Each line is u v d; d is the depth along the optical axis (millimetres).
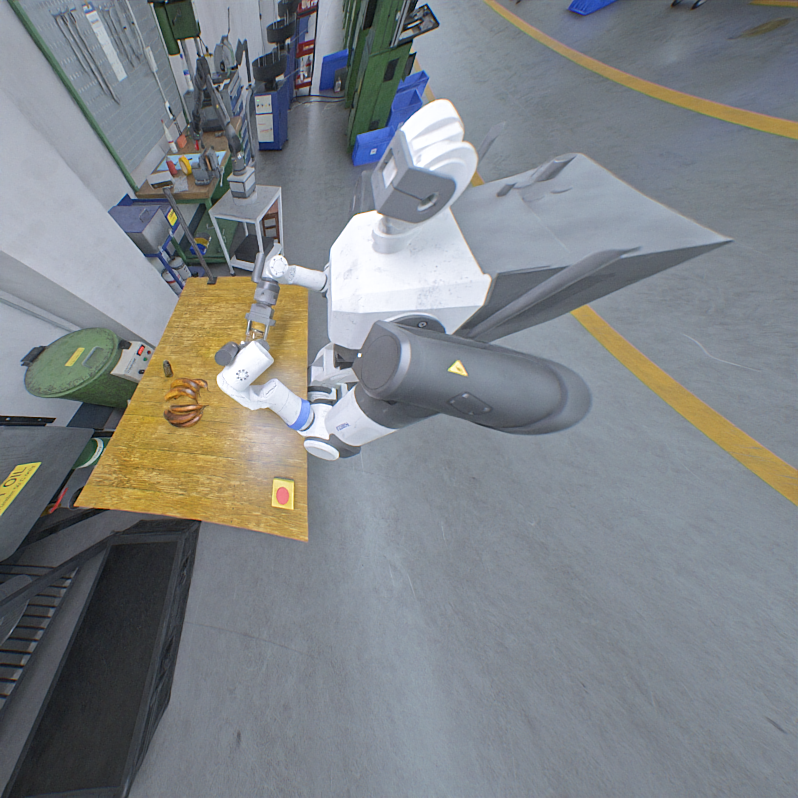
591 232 235
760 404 1315
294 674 990
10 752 1055
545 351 1524
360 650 994
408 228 239
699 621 1013
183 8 1916
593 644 985
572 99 3036
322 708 955
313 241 2555
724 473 1196
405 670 969
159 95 2123
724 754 917
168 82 2256
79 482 1337
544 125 2899
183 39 2017
